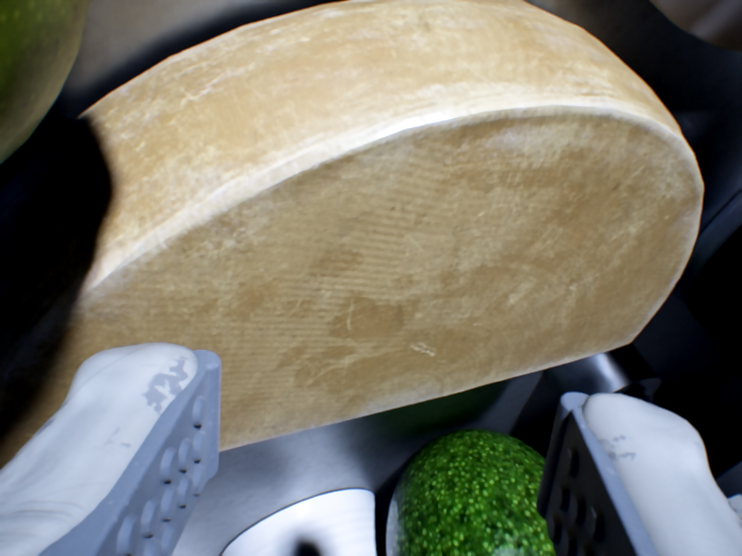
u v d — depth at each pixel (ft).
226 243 0.255
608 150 0.318
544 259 0.367
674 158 0.350
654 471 0.203
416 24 0.279
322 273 0.291
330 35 0.270
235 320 0.291
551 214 0.336
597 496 0.205
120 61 0.286
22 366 0.260
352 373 0.367
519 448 0.739
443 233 0.306
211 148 0.245
